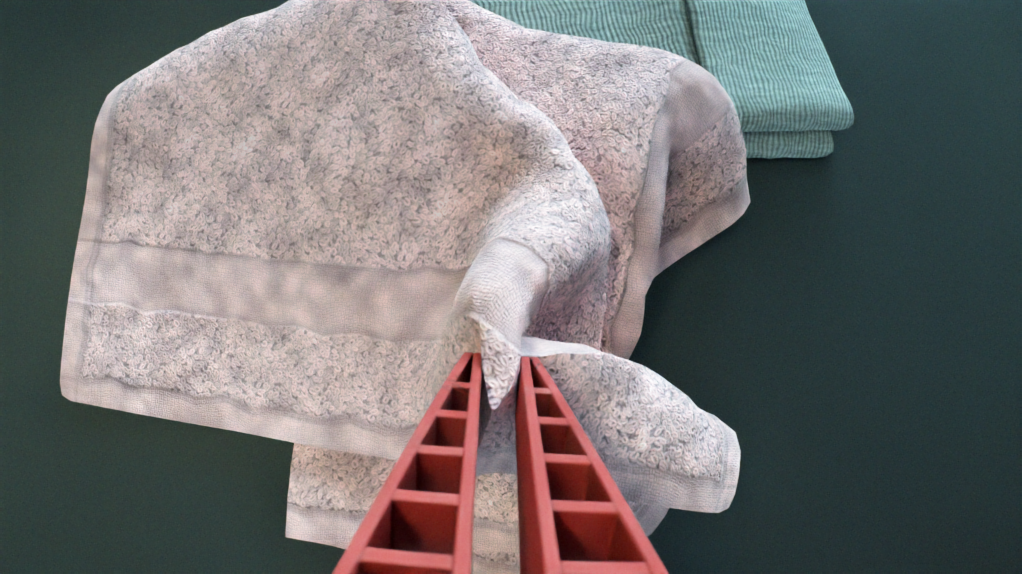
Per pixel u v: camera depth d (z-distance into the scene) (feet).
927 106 0.754
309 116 0.586
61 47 0.635
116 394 0.594
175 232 0.618
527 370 0.411
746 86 0.665
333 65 0.573
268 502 0.615
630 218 0.564
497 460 0.475
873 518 0.684
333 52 0.572
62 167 0.622
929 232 0.732
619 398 0.482
